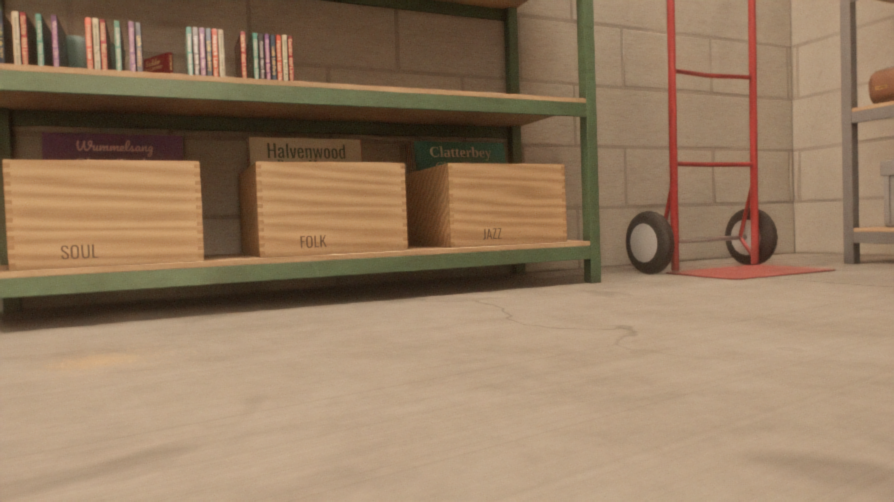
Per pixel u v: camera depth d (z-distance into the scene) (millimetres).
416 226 1862
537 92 2229
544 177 1756
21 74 1223
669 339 930
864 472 434
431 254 1587
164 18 1736
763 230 2118
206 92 1360
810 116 2691
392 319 1231
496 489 427
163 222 1361
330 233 1511
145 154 1610
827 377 685
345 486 441
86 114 1647
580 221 2314
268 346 989
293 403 658
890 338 880
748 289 1512
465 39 2111
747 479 429
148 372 832
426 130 2040
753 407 588
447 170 1641
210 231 1791
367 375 771
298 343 1006
